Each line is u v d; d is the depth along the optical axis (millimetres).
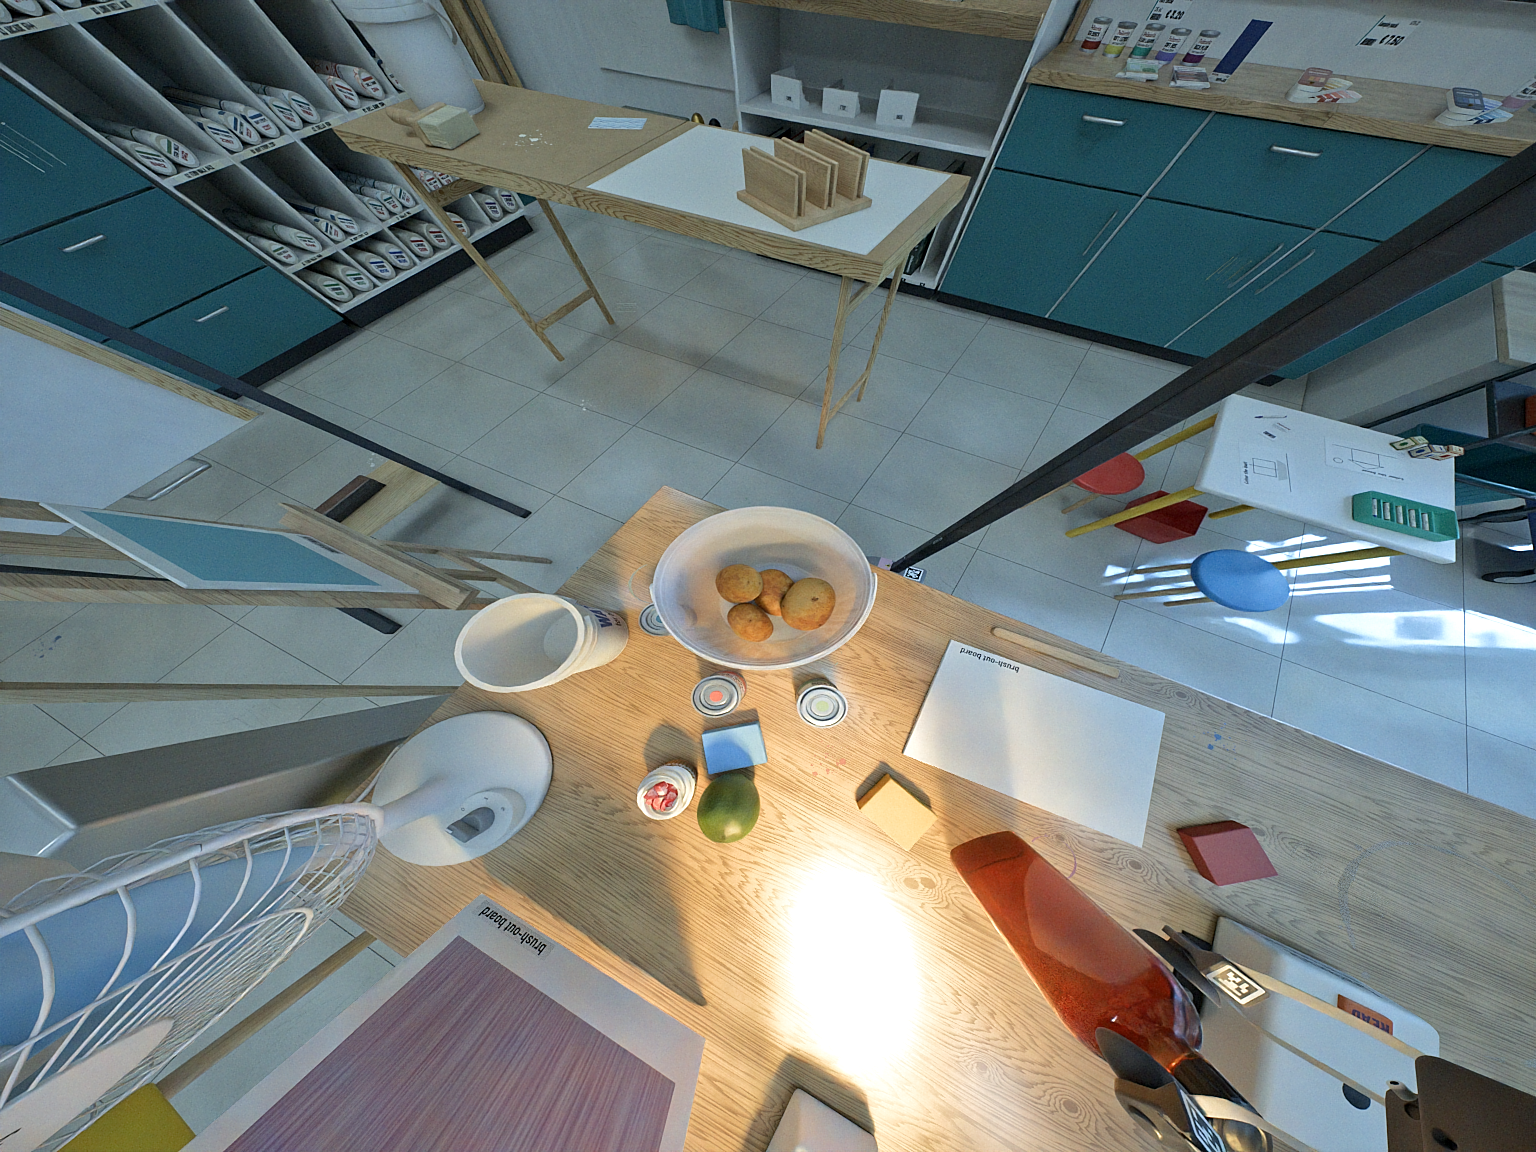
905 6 1033
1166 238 1270
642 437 1496
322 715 1081
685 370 1649
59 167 1049
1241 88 988
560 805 381
